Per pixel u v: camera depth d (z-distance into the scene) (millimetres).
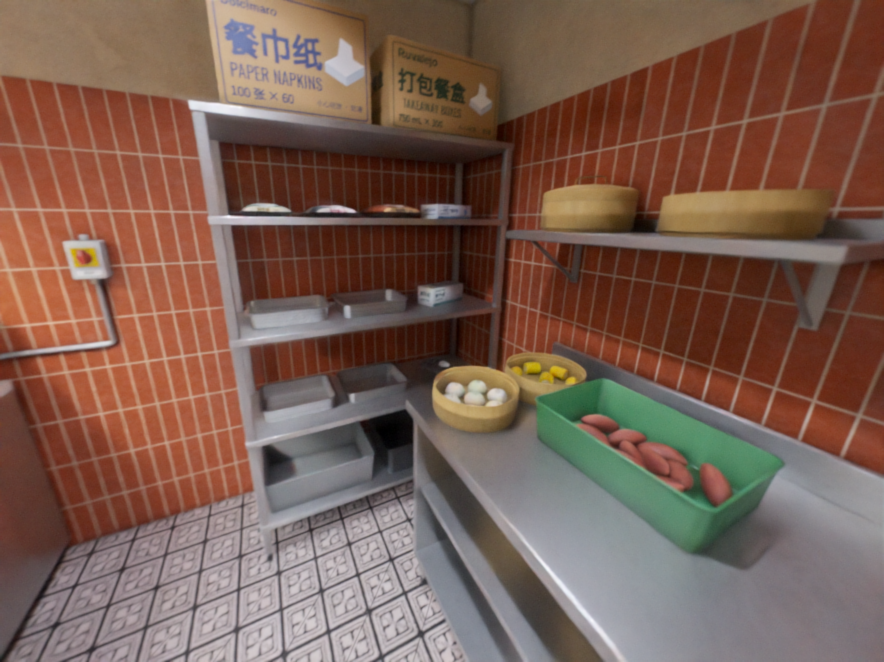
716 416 896
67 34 1115
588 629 511
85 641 1170
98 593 1321
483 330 1897
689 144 913
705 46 858
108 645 1160
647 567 584
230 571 1406
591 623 504
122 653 1139
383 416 1974
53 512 1387
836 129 683
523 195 1496
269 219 1104
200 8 1239
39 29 1086
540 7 1299
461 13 1653
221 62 980
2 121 1102
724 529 638
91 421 1419
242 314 1478
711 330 917
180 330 1476
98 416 1425
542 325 1483
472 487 785
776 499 730
